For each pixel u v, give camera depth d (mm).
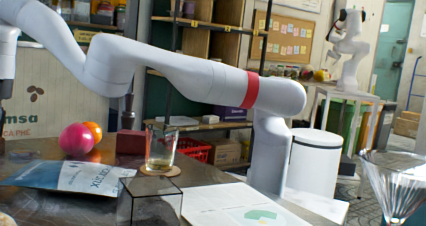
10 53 853
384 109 4505
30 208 645
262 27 3515
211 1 2705
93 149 1001
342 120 3867
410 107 6218
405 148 5017
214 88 818
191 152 2884
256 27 3470
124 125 1092
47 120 2642
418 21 6084
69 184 690
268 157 959
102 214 652
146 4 2741
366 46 2967
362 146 4384
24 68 2483
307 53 4022
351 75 3003
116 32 4954
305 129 2311
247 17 3391
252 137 3251
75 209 659
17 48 2433
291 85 919
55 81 2624
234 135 3585
